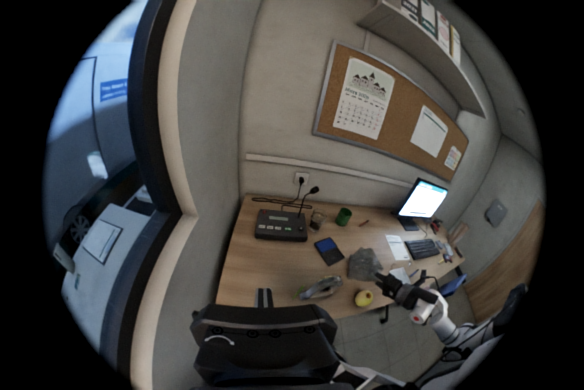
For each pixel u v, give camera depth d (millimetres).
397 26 194
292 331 67
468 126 550
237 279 490
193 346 203
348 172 867
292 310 90
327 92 583
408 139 718
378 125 678
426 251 714
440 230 978
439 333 130
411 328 702
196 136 316
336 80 540
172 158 270
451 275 1178
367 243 762
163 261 245
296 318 80
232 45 287
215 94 342
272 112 652
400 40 286
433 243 790
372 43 382
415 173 896
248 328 66
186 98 218
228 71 358
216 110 387
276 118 673
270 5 251
